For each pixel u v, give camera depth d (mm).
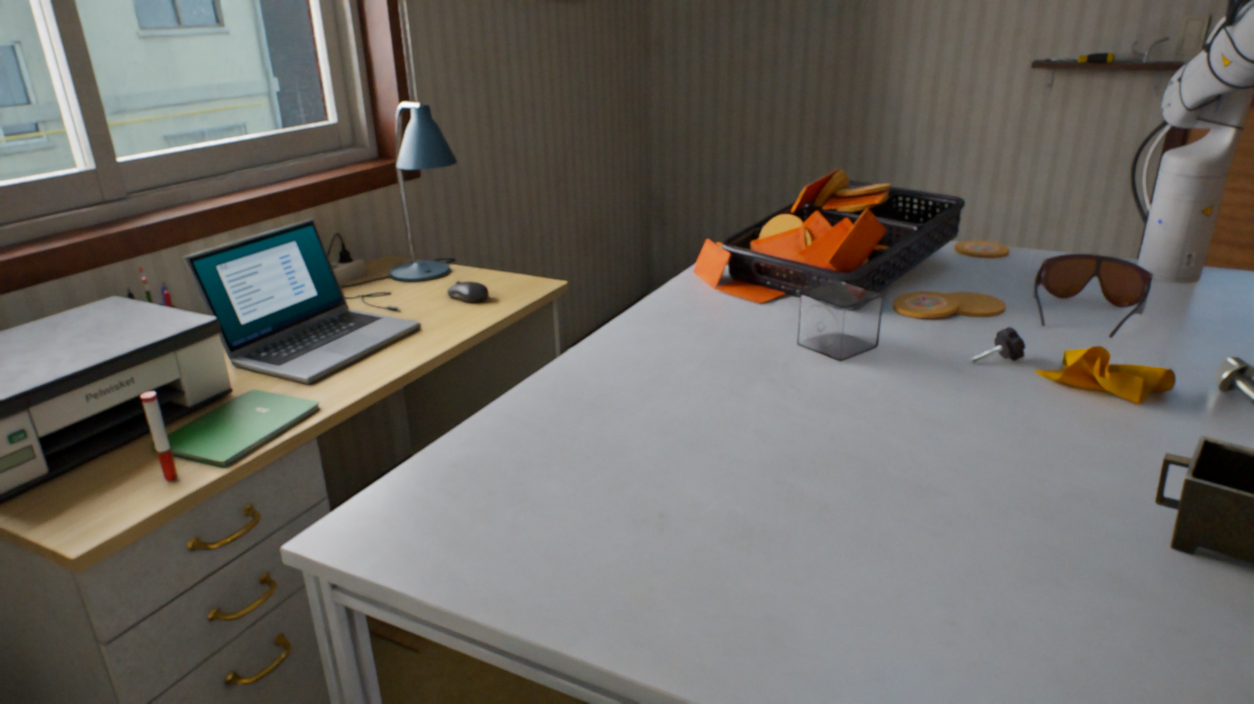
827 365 1079
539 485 827
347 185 2123
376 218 2244
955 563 701
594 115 3181
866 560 707
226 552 1264
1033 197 3042
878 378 1039
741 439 904
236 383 1504
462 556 724
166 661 1202
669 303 1310
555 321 2042
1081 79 2841
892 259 1290
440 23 2341
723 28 3334
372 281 2040
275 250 1678
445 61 2385
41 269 1507
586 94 3104
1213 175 1277
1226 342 1121
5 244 1536
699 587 679
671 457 872
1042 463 845
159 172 1831
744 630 632
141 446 1295
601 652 614
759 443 895
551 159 2964
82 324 1383
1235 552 680
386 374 1527
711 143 3533
